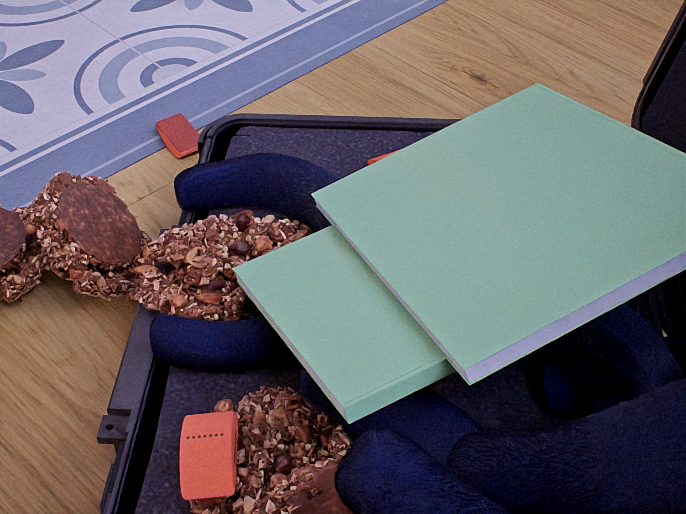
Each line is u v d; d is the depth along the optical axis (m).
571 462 0.402
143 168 0.856
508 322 0.442
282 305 0.529
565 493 0.403
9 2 1.073
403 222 0.551
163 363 0.617
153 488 0.530
